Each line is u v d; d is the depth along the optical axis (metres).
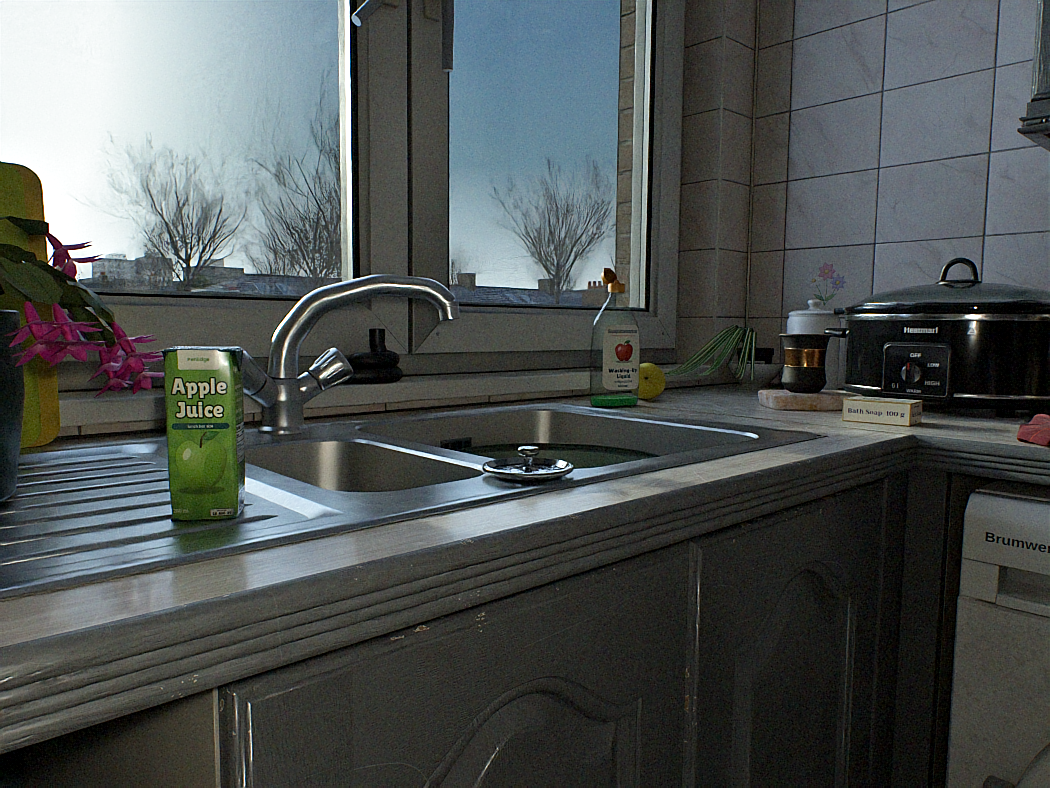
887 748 0.995
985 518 0.884
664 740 0.645
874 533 0.914
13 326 0.561
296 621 0.386
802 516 0.786
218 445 0.523
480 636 0.494
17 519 0.525
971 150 1.435
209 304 1.033
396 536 0.478
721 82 1.666
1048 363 1.119
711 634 0.683
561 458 1.098
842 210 1.620
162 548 0.440
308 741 0.414
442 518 0.523
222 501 0.527
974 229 1.438
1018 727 0.873
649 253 1.683
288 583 0.390
